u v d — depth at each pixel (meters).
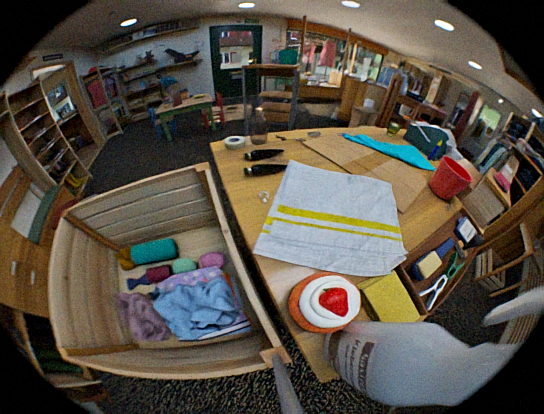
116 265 0.497
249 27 1.817
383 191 0.298
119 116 2.268
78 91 1.057
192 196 0.490
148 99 2.433
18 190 0.402
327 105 3.163
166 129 1.790
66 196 0.921
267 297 0.853
